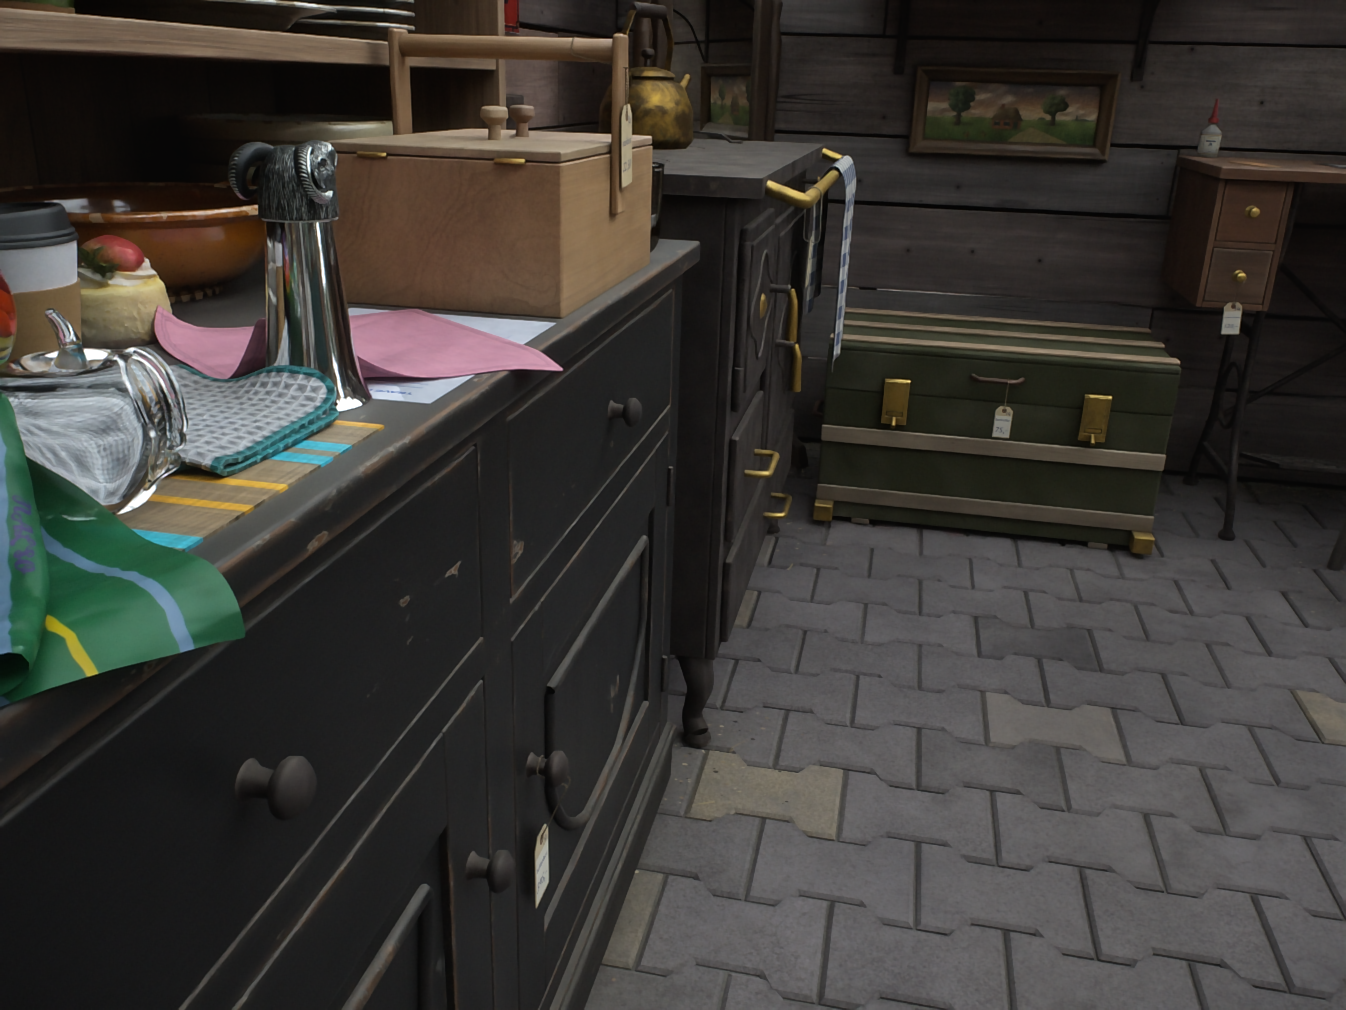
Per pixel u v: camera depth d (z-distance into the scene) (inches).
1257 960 49.69
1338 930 51.71
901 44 104.18
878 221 110.85
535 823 37.09
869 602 83.37
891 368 92.92
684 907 51.86
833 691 70.70
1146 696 71.33
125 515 18.07
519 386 28.91
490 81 49.65
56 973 14.99
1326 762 64.89
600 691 45.57
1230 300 90.97
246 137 40.88
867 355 92.98
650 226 44.43
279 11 35.42
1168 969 49.06
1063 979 48.32
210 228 32.79
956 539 95.34
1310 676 74.47
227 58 30.47
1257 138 101.63
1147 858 56.14
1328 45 98.14
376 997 26.29
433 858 29.02
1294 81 99.55
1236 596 86.10
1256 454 106.35
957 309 112.11
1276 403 108.73
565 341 32.50
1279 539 97.54
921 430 94.10
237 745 18.80
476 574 29.24
